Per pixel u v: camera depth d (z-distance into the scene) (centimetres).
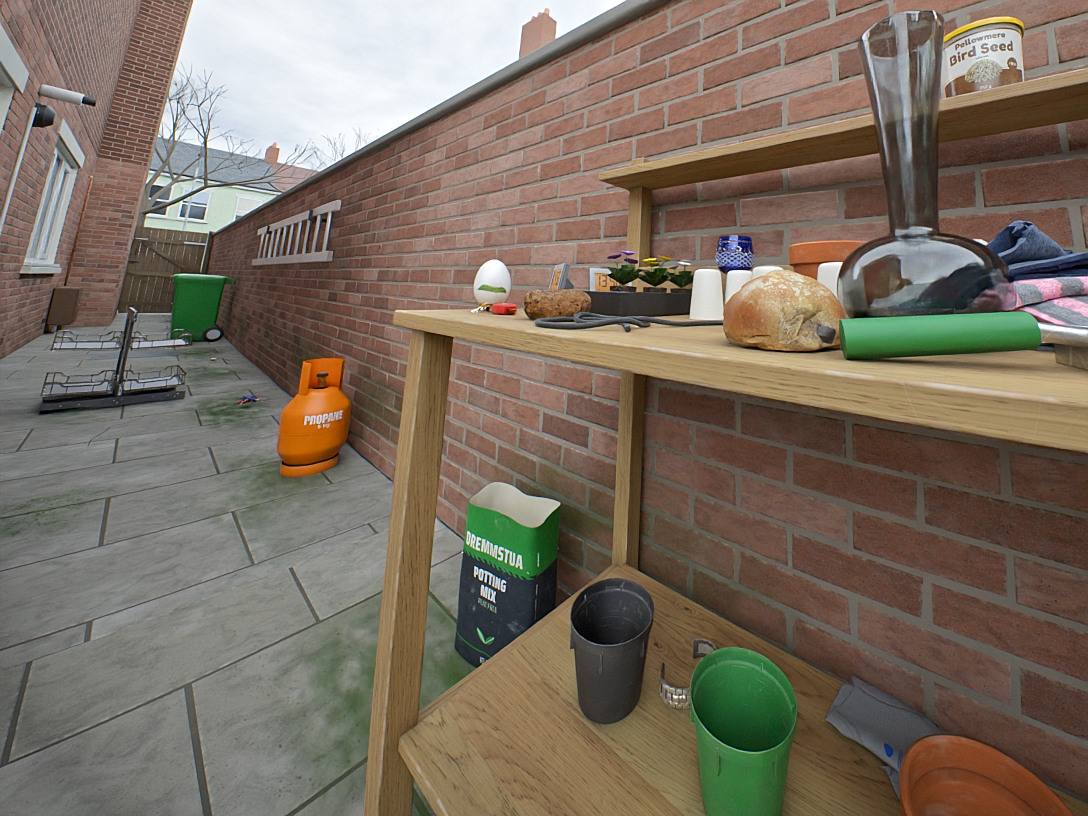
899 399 19.5
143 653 81.6
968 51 55.1
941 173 67.5
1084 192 56.2
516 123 151.4
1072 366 23.7
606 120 120.7
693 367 26.6
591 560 98.5
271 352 340.5
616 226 111.0
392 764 46.9
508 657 60.4
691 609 71.7
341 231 265.2
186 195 1066.7
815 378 21.9
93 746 62.9
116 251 579.3
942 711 55.8
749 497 77.8
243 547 119.9
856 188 75.2
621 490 88.3
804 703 54.5
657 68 111.1
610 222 112.7
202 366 357.0
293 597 101.9
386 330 195.1
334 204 248.8
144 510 134.2
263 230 395.3
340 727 71.2
